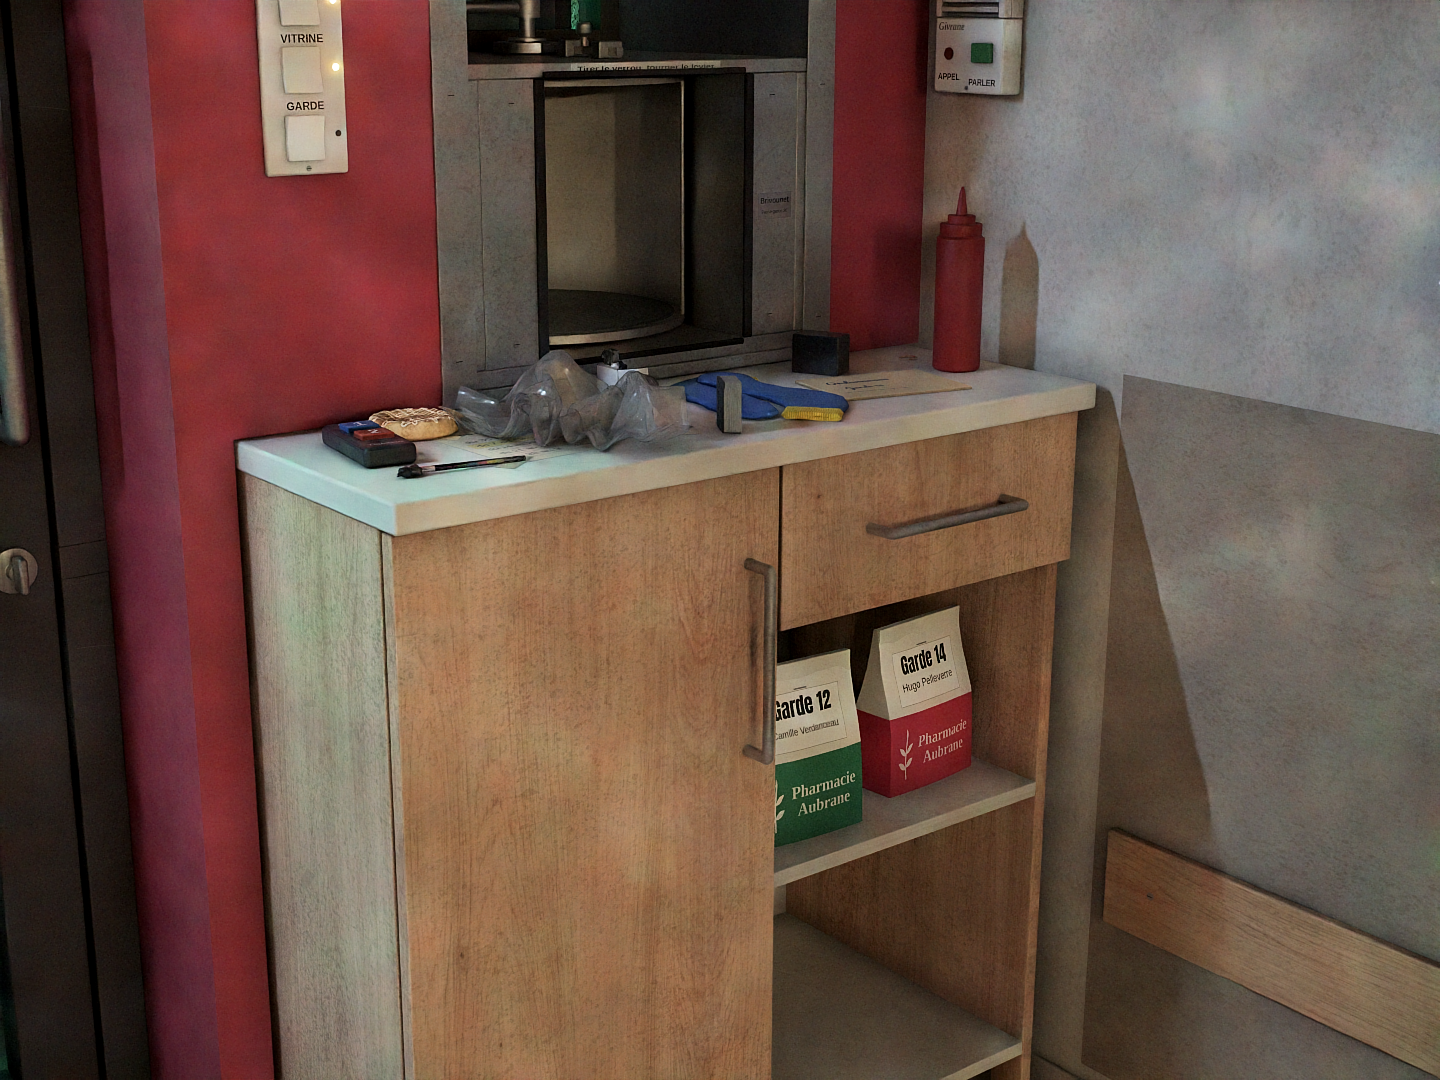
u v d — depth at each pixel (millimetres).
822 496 2000
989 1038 2453
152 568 1953
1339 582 2018
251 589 1932
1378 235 1917
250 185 1846
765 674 1955
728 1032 2083
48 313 1950
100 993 2148
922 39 2342
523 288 2063
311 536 1806
